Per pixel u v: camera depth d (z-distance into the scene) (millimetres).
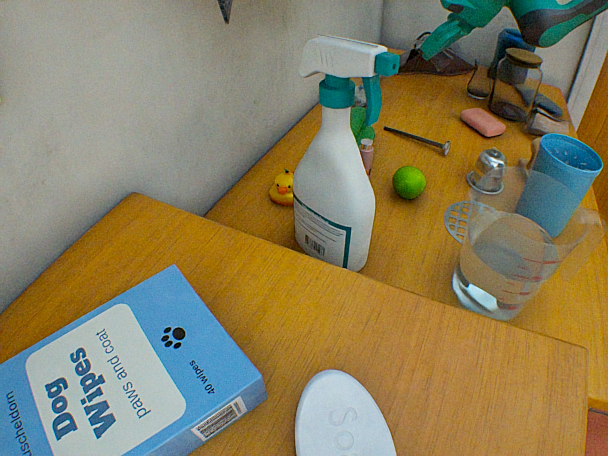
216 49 440
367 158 484
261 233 496
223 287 285
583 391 203
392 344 246
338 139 341
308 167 382
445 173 592
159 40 351
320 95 320
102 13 277
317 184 378
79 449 154
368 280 288
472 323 254
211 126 486
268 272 296
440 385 220
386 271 444
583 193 411
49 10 230
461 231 491
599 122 982
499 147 656
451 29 664
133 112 354
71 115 287
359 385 195
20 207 265
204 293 281
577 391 204
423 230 494
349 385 194
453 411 206
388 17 1059
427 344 244
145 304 226
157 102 381
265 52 546
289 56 619
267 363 237
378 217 515
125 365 193
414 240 481
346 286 284
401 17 1040
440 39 668
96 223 344
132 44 321
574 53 852
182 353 201
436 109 770
